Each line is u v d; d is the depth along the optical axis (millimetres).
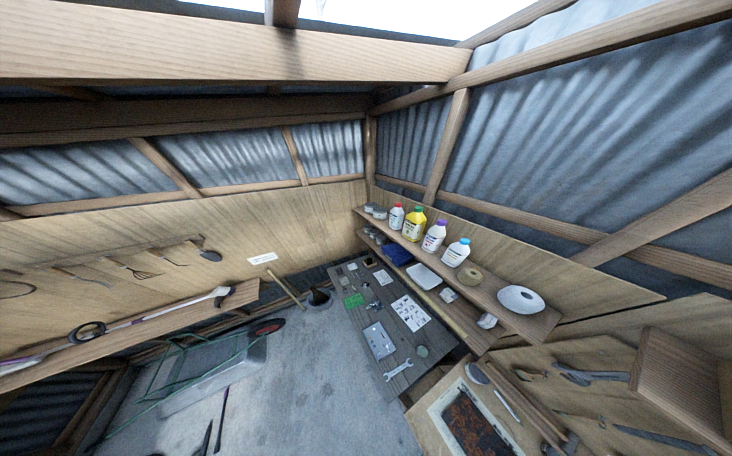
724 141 263
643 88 299
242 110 697
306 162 1021
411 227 787
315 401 1258
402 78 440
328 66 355
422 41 492
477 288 573
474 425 738
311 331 1731
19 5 193
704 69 252
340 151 1079
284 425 1152
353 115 912
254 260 1259
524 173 497
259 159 899
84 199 683
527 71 374
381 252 1197
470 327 703
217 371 1311
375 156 1147
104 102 535
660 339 324
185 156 756
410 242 845
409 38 470
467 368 904
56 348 853
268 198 988
